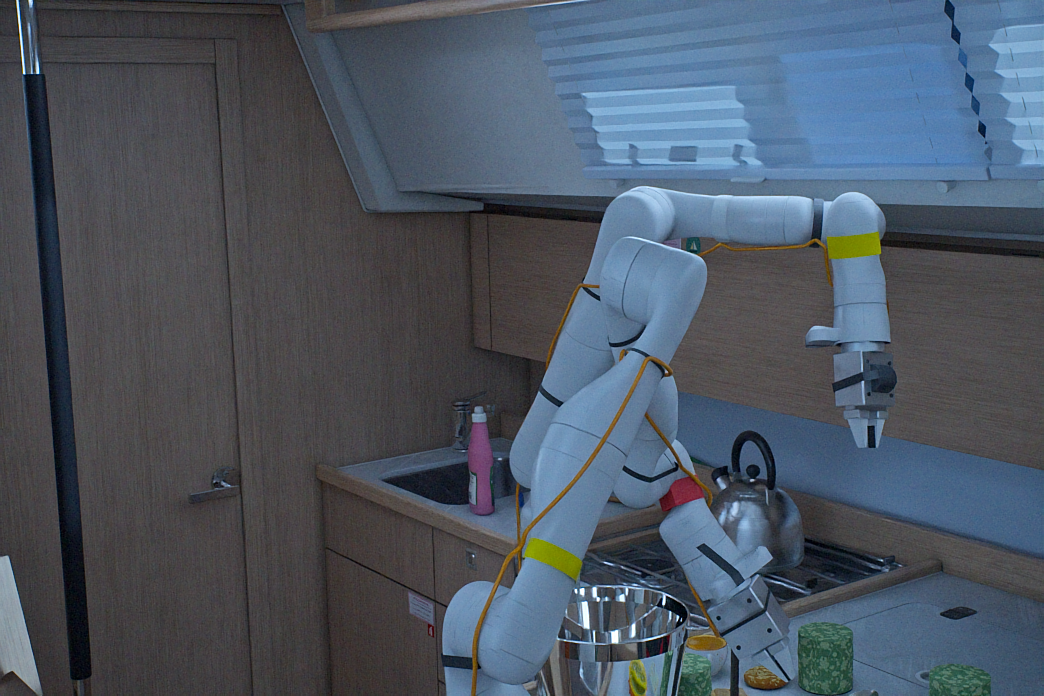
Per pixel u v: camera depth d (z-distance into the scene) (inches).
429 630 122.14
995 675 84.71
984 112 74.02
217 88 125.09
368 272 136.06
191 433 127.57
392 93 124.62
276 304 130.88
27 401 118.94
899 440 110.00
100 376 122.23
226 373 128.86
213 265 126.98
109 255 121.50
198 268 126.20
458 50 112.58
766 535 104.18
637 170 99.83
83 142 119.21
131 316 123.19
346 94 129.21
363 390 137.20
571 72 100.60
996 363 93.72
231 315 128.27
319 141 131.56
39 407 119.56
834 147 84.06
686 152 95.17
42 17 116.20
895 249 99.30
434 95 119.12
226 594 131.35
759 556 70.01
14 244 116.92
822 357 105.90
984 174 75.57
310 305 132.89
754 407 112.33
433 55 115.95
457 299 142.28
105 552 124.27
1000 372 93.55
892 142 80.41
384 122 128.57
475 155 118.90
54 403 104.39
